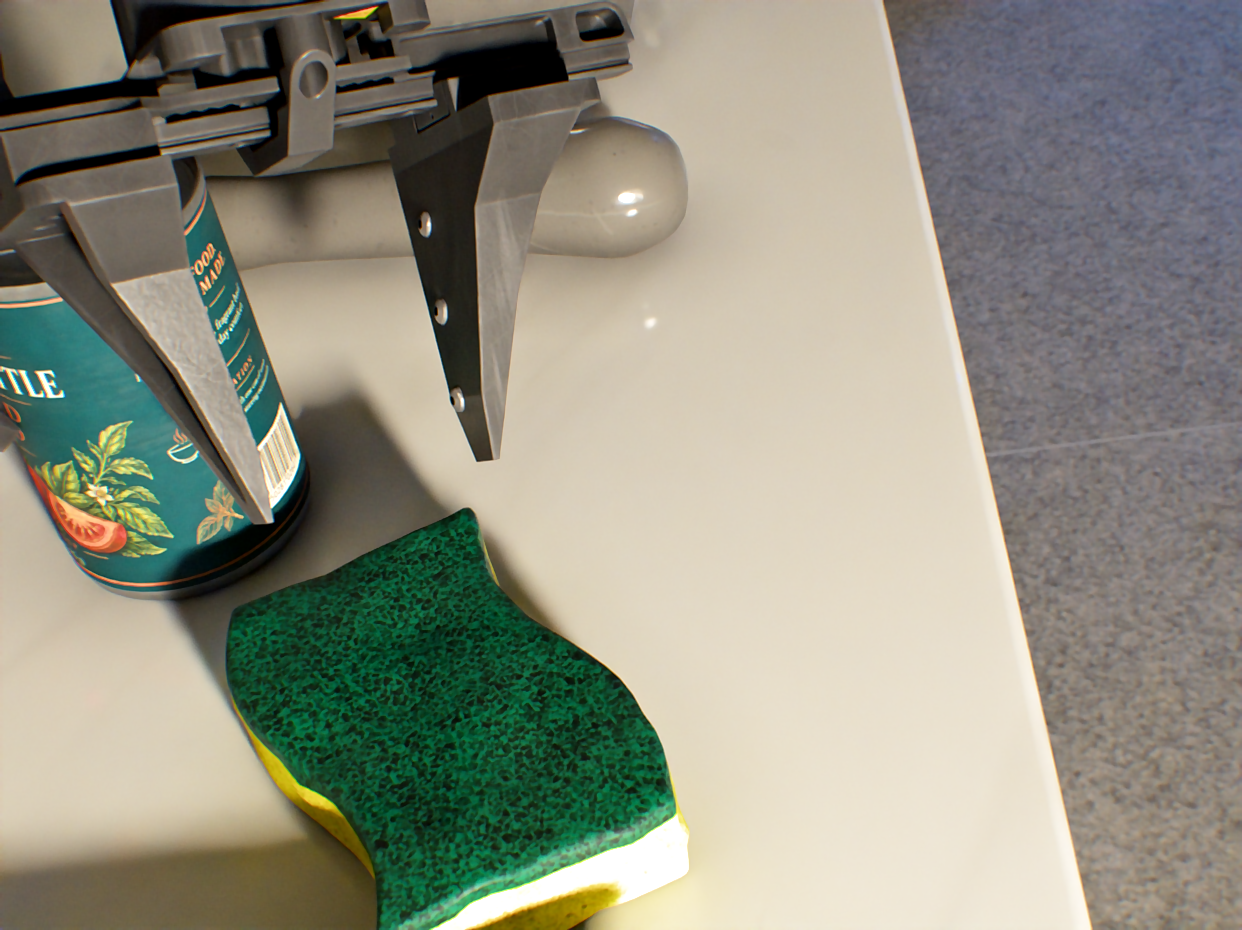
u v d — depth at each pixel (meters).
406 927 0.372
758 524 0.478
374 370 0.552
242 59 0.400
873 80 0.628
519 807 0.388
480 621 0.430
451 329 0.434
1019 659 0.431
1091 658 1.544
